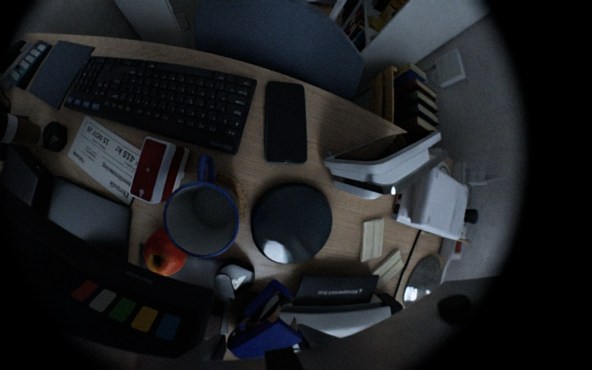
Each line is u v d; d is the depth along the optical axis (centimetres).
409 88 44.9
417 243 26.0
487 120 25.5
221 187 16.4
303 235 22.5
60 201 19.9
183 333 7.1
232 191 20.3
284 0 22.8
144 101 24.0
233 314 21.4
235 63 28.3
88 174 22.6
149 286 10.0
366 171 15.8
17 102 22.1
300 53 31.0
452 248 23.2
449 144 37.8
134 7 60.0
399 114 48.0
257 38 31.7
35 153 21.4
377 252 24.3
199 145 25.5
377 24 67.0
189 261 22.3
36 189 17.3
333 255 24.4
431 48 46.6
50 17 32.3
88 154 23.1
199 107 25.0
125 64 24.7
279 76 28.6
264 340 5.4
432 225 17.6
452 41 37.5
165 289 10.3
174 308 8.8
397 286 23.9
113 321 5.9
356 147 26.8
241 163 25.6
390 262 24.1
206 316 9.1
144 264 21.3
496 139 22.5
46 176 19.3
